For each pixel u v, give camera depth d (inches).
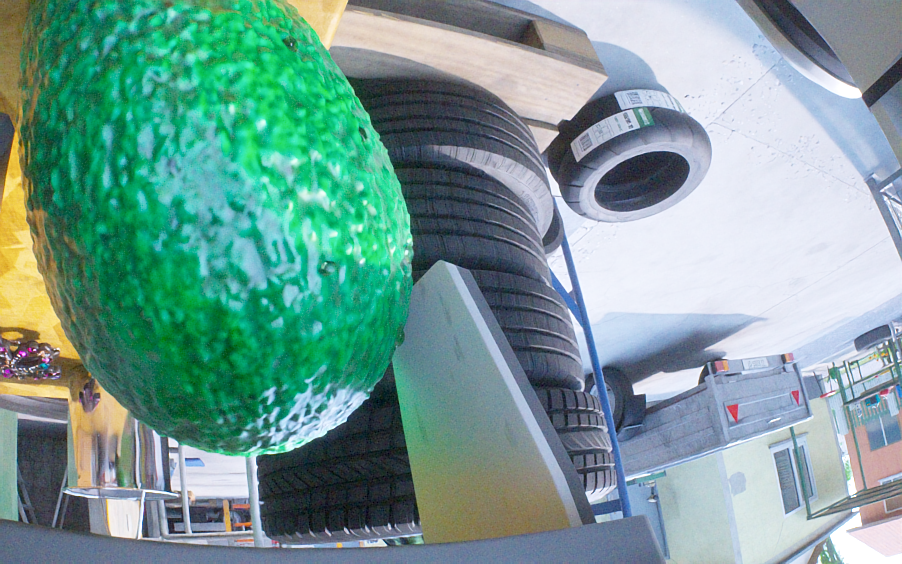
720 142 59.07
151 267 2.51
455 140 35.13
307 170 2.85
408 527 25.55
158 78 2.33
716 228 80.80
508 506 3.32
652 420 140.82
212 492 334.50
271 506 29.62
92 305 2.60
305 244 2.88
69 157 2.30
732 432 119.37
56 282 2.62
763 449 265.67
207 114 2.46
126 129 2.30
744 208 75.74
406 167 35.33
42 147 2.34
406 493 25.74
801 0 9.30
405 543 287.57
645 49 44.37
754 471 255.64
